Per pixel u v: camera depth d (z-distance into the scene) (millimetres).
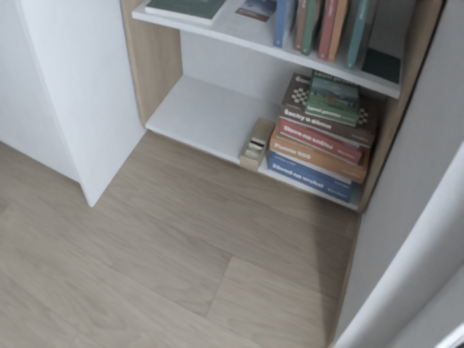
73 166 1017
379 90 825
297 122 1043
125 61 1095
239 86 1341
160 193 1190
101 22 929
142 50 1095
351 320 757
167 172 1242
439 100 531
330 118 987
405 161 689
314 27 835
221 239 1099
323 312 973
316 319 961
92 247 1062
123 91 1135
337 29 793
